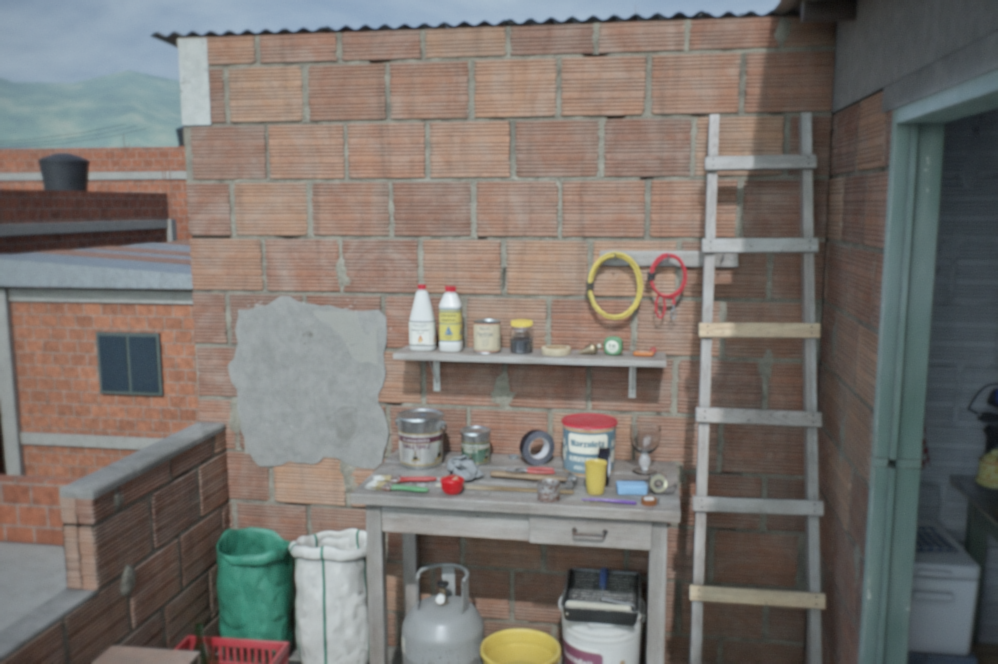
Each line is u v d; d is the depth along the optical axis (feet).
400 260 11.037
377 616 9.936
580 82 10.339
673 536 10.953
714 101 10.119
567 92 10.388
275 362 11.499
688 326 10.555
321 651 10.866
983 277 9.921
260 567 10.919
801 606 9.109
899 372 7.565
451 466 10.157
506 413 11.098
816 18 8.899
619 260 10.511
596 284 10.663
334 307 11.249
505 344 10.961
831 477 9.531
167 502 10.381
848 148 9.085
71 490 9.006
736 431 10.634
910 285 7.483
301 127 10.995
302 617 10.920
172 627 10.567
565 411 10.968
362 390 11.351
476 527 9.605
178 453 10.583
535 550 11.295
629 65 10.217
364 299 11.188
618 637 10.050
